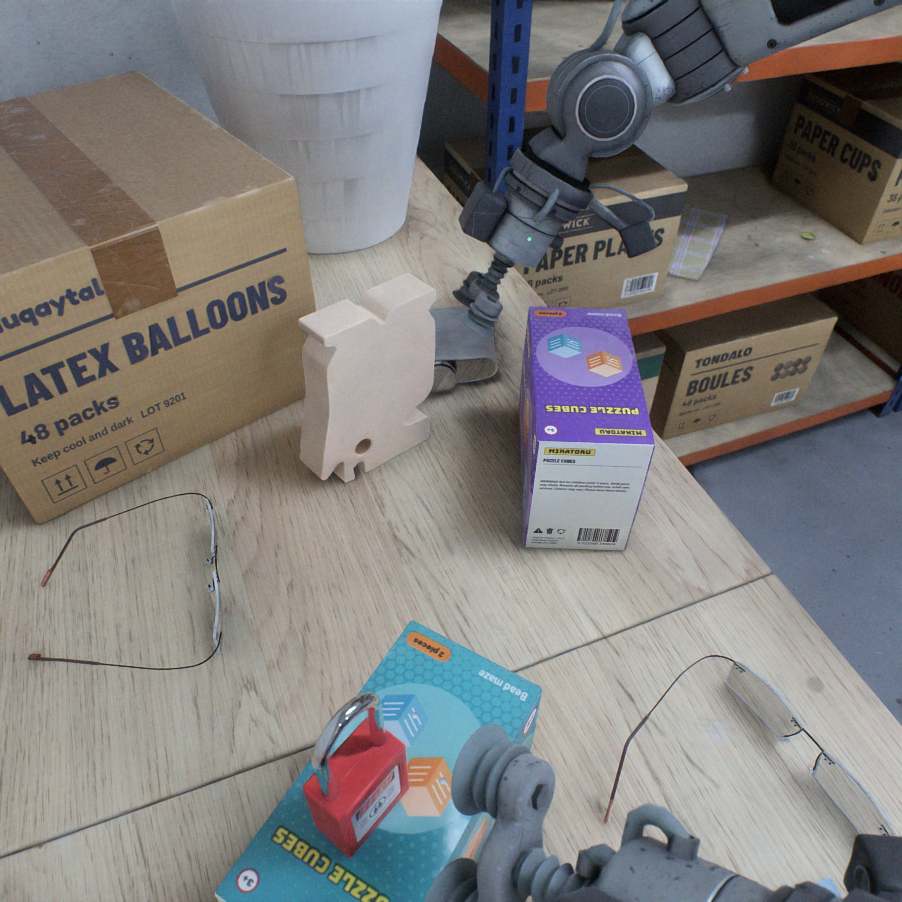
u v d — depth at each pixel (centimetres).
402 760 29.9
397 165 79.7
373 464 60.7
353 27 64.5
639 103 52.3
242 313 57.3
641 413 49.7
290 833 31.3
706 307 139.8
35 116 62.0
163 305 52.7
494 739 26.6
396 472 61.0
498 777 25.1
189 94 123.6
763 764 44.3
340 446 56.9
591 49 53.1
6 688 47.4
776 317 165.6
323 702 47.1
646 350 150.3
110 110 62.9
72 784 43.2
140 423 57.1
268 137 72.8
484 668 36.8
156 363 54.9
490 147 102.9
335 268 82.4
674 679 48.3
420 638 37.9
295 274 58.5
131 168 55.0
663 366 165.8
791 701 47.2
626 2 123.0
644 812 22.5
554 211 56.6
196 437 61.6
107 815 42.1
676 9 49.0
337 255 84.3
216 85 71.3
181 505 58.4
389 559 54.9
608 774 44.0
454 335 69.0
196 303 54.3
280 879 30.0
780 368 171.2
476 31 110.8
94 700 46.9
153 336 53.5
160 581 53.3
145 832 41.4
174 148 57.4
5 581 53.2
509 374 69.8
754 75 108.9
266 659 49.1
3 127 60.4
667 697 47.4
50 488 55.2
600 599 52.6
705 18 49.2
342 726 25.4
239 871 30.2
